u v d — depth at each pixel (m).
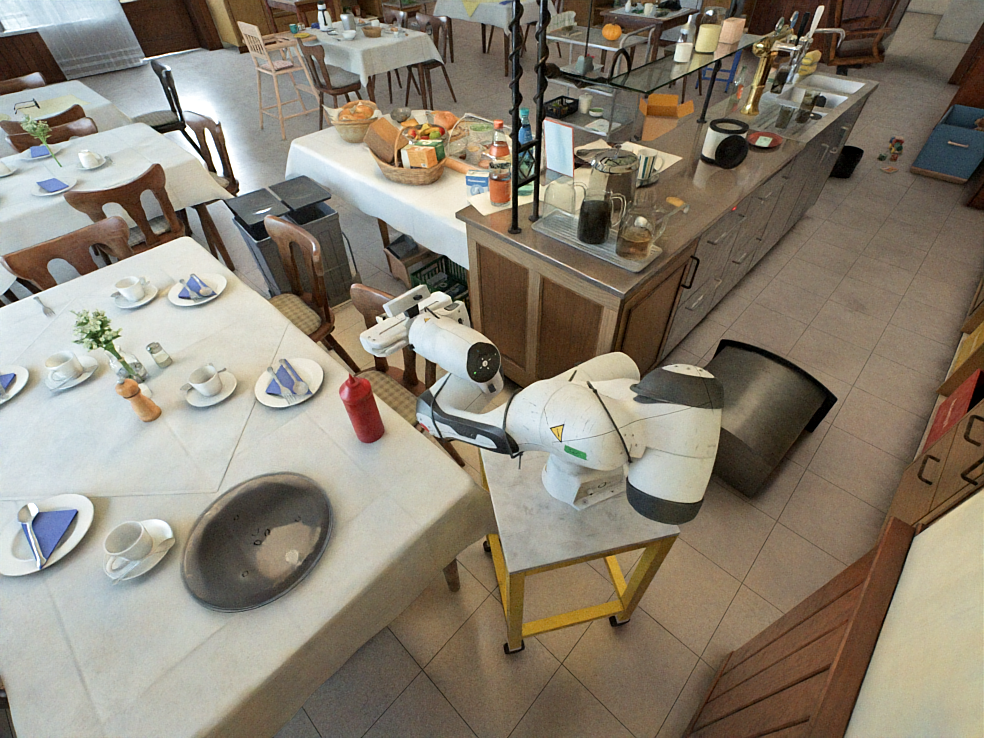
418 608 1.702
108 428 1.345
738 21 1.990
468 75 6.241
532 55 6.876
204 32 7.206
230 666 0.933
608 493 1.163
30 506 1.145
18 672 0.932
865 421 2.242
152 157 2.674
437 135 2.549
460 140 2.769
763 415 1.928
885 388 2.381
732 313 2.804
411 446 1.287
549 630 1.470
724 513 1.934
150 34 6.993
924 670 0.575
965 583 0.608
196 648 0.956
